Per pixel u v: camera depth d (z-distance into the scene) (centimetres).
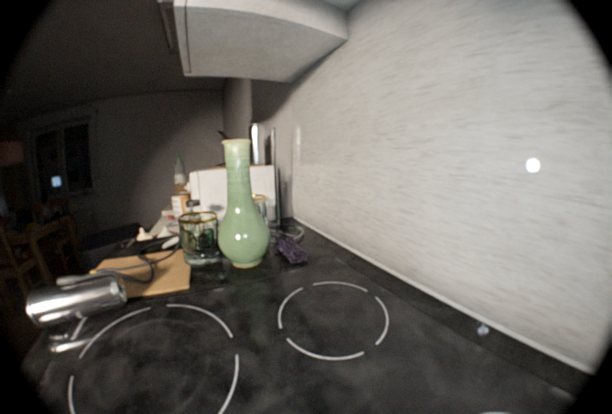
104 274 17.9
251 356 16.6
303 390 13.1
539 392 5.6
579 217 8.0
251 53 36.7
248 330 20.3
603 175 5.4
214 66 40.0
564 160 9.0
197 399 10.8
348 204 41.3
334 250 42.2
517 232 14.3
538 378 6.9
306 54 38.9
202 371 13.9
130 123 205.6
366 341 18.4
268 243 36.0
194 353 15.8
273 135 46.0
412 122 25.1
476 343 14.5
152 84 189.1
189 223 31.7
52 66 63.2
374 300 25.4
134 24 78.4
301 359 16.6
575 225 8.4
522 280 13.5
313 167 52.3
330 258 38.6
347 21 30.9
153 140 229.9
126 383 9.7
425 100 22.4
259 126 67.6
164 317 20.1
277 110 72.4
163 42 114.7
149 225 248.4
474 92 16.2
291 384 13.7
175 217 83.0
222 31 26.6
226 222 32.8
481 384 9.7
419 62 21.4
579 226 8.0
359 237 39.4
